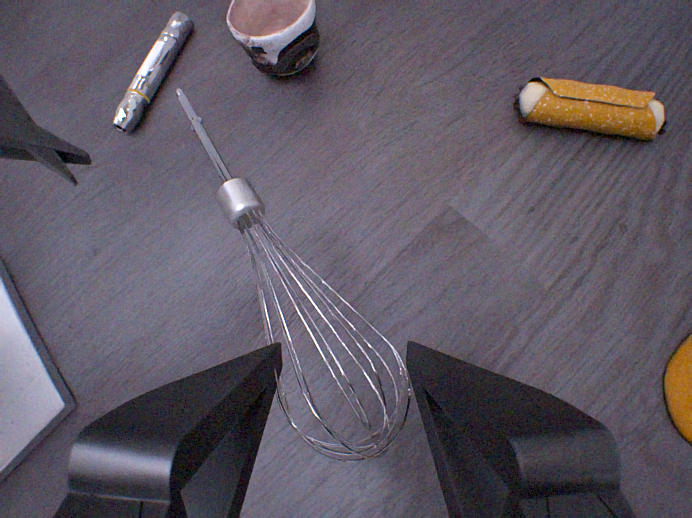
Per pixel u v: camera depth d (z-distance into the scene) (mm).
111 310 341
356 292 307
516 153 315
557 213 296
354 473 271
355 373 290
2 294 349
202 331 320
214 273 332
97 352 332
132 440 68
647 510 229
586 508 61
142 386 316
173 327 326
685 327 256
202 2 432
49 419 306
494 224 302
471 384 95
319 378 294
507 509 68
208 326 320
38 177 402
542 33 343
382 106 349
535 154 312
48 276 364
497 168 314
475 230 304
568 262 284
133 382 318
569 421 72
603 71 322
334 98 360
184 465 70
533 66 335
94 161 392
